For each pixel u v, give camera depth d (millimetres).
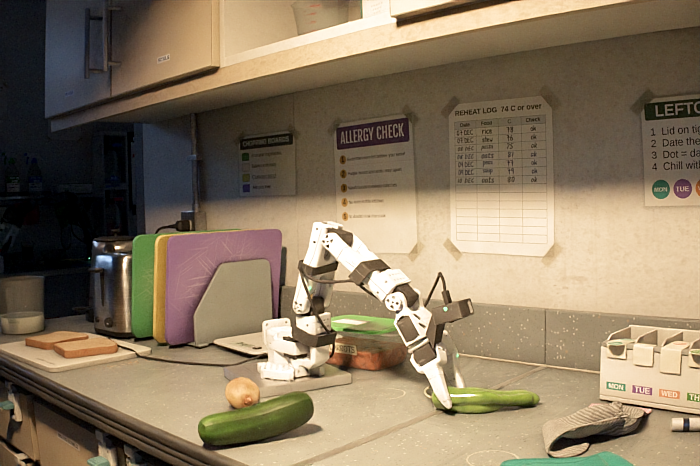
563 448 751
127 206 4168
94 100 1580
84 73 1520
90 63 1591
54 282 3509
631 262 1065
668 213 1018
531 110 1175
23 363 1273
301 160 1589
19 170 3810
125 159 4158
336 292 1499
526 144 1186
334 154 1513
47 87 1782
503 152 1220
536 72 1165
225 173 1793
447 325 1299
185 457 831
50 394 1131
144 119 1936
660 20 933
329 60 1063
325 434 862
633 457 715
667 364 855
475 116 1256
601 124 1088
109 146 4125
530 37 1066
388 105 1401
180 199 1947
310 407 853
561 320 1132
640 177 1047
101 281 1545
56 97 1740
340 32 1043
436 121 1321
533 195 1183
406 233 1386
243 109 1728
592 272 1115
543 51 1152
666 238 1022
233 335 1478
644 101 1031
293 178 1608
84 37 1518
